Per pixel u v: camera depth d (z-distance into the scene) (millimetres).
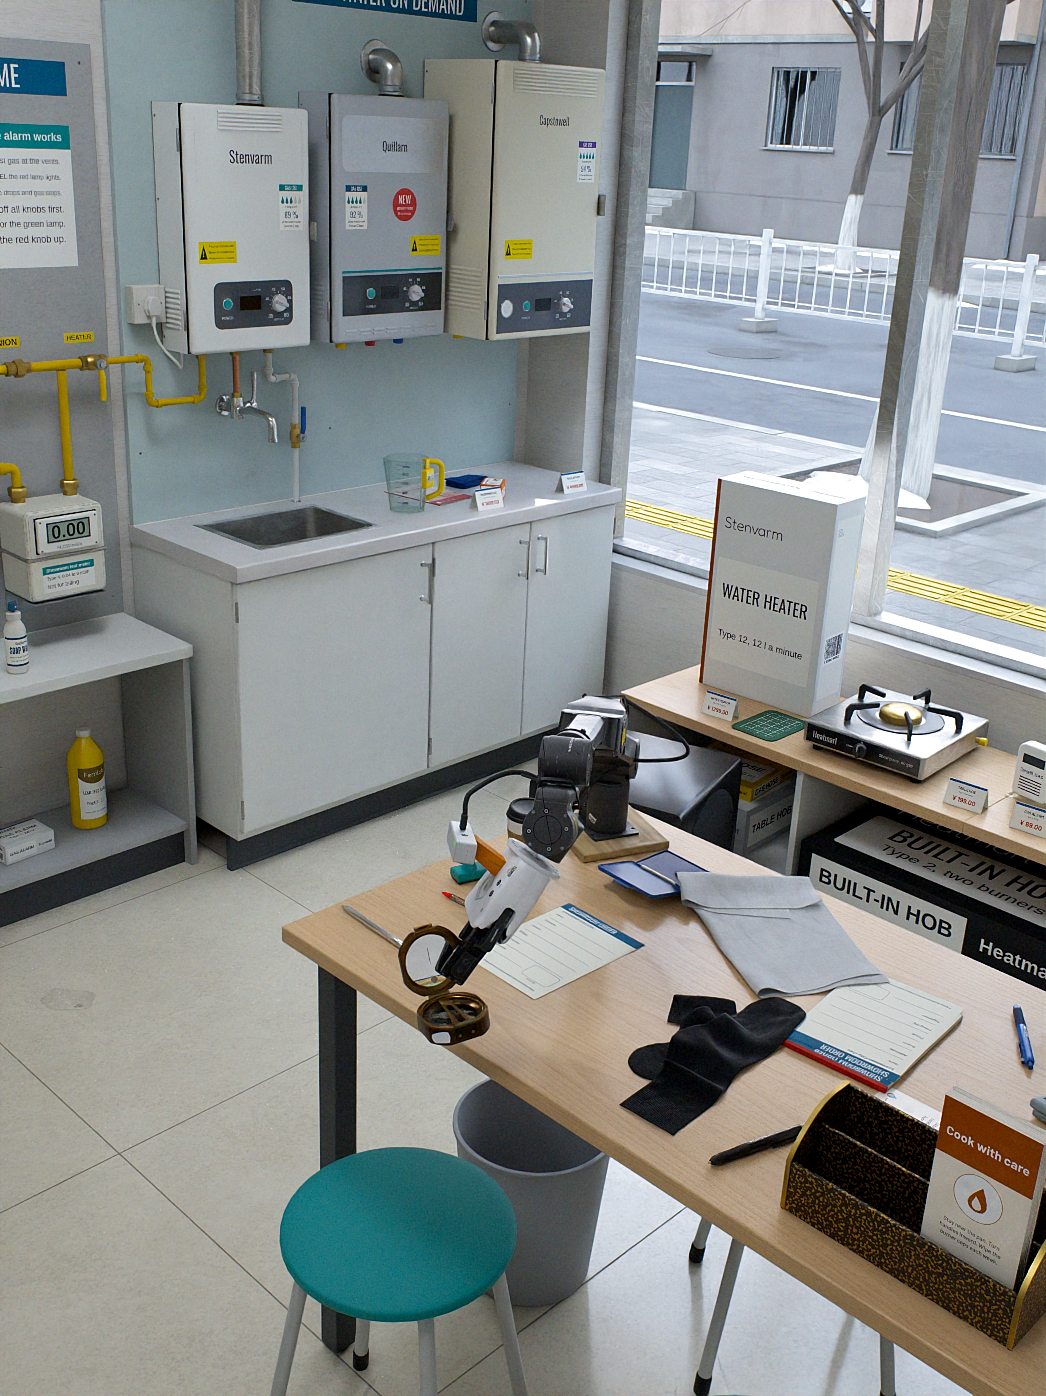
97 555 3392
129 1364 2206
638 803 3211
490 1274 1811
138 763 3753
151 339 3494
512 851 1689
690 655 4273
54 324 3306
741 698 3790
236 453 3764
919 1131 1474
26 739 3584
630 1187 2627
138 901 3500
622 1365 2246
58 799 3701
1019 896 3268
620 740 1927
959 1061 1761
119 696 3744
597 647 4383
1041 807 3240
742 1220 1485
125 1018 3046
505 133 3715
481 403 4343
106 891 3538
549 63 4134
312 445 3934
